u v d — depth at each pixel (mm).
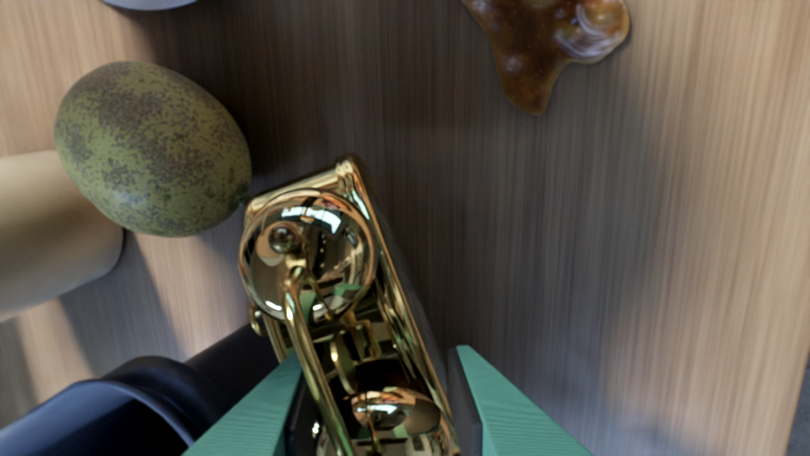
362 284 110
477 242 247
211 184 224
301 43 246
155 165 212
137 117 212
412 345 120
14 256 251
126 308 336
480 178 237
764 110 195
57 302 356
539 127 223
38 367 384
